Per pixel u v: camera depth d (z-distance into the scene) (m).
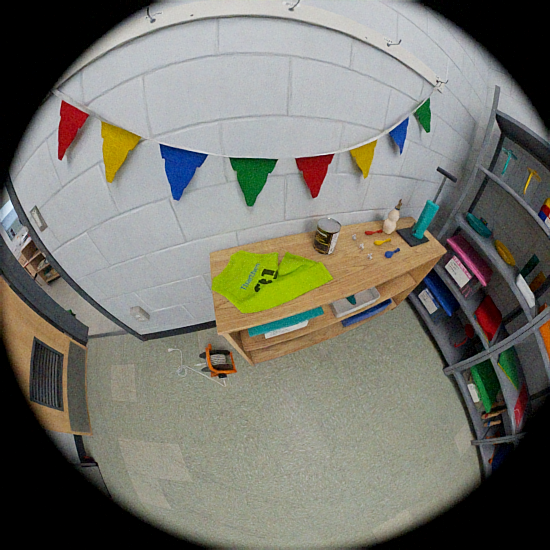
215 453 0.580
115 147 0.237
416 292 1.267
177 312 0.898
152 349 0.975
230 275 0.586
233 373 0.960
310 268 0.603
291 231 0.753
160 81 0.192
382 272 0.622
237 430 0.712
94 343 0.853
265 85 0.305
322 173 0.544
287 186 0.584
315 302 0.533
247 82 0.286
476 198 0.748
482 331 0.601
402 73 0.286
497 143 0.384
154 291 0.713
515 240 0.491
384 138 0.517
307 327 0.810
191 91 0.254
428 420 0.647
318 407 0.835
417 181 0.753
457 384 0.770
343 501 0.335
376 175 0.657
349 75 0.309
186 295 0.819
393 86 0.337
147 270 0.611
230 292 0.541
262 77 0.284
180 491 0.293
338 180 0.626
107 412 0.518
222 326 0.467
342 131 0.474
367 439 0.656
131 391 0.718
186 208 0.507
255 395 0.877
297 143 0.472
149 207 0.442
